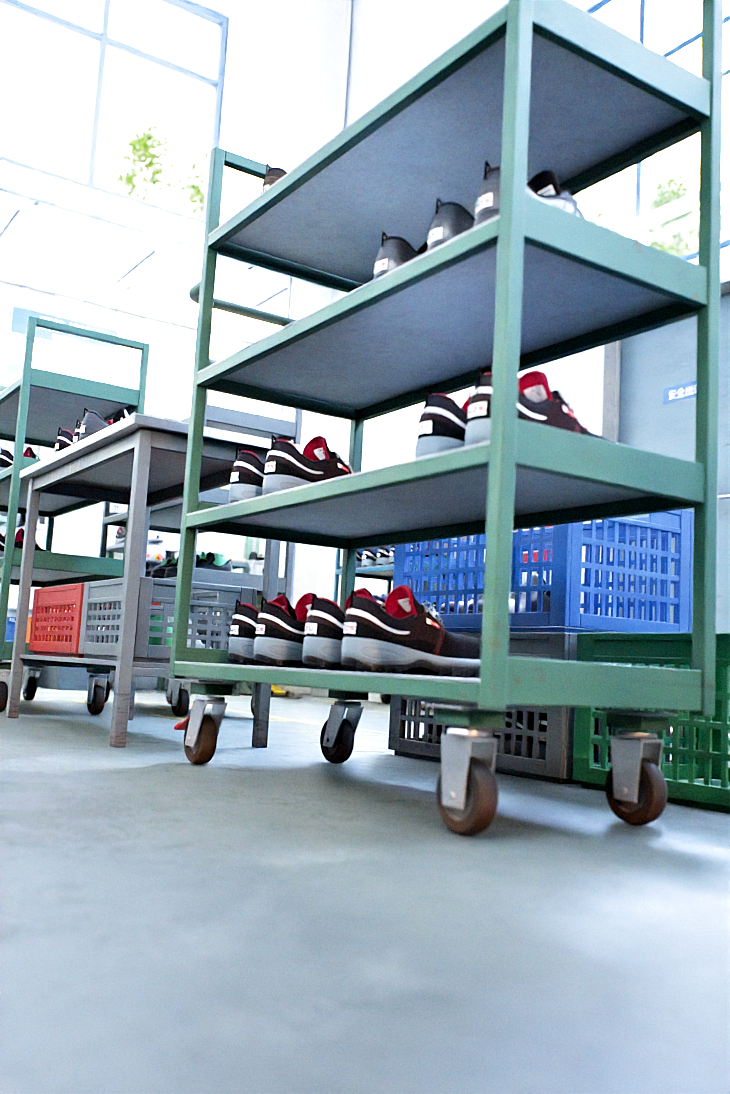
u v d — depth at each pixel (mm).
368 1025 582
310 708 4884
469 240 1349
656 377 4935
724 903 966
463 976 686
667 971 725
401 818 1406
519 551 2152
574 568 2040
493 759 1295
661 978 707
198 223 6941
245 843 1145
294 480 1865
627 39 1440
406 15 7131
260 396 2171
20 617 3048
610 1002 648
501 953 749
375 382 2081
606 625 2082
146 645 2353
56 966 659
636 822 1449
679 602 2224
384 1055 538
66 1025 556
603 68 1428
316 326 1687
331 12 7702
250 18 7290
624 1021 613
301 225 2047
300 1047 543
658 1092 509
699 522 1466
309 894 907
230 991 628
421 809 1510
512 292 1273
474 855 1149
